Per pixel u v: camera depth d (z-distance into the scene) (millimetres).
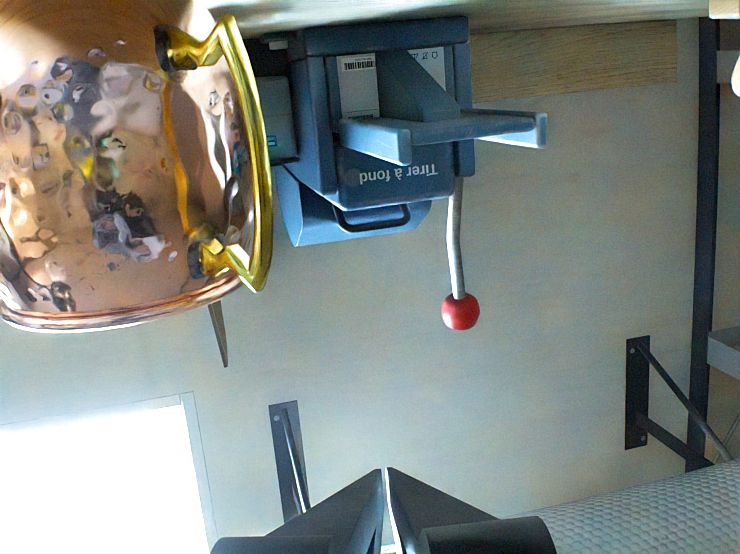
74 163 193
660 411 1158
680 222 1078
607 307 1085
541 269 1043
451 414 1068
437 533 117
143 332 929
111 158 195
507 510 1135
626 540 737
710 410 1183
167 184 204
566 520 767
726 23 1015
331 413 1021
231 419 988
